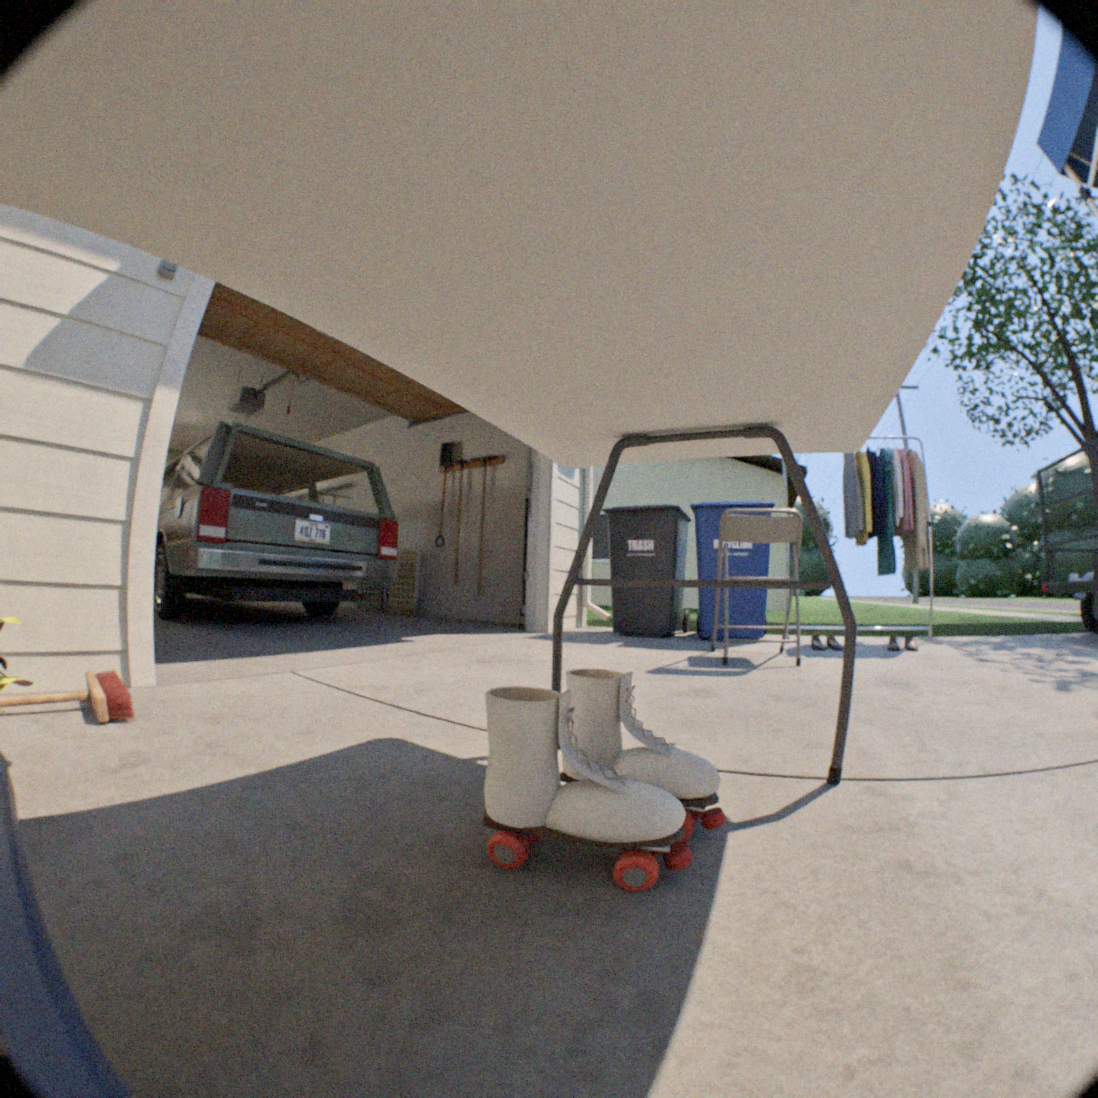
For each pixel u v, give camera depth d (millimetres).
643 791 457
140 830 346
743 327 454
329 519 2896
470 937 336
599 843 439
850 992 204
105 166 111
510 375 628
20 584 576
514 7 104
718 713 1187
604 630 3767
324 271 351
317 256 325
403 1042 190
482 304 443
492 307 449
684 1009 235
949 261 240
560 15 111
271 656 1703
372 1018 208
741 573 2908
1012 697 914
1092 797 279
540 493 3525
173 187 175
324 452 2981
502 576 4362
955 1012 122
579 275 389
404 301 426
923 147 137
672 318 456
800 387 585
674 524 3154
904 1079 86
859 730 917
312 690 1242
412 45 125
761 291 379
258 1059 126
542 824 473
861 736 872
